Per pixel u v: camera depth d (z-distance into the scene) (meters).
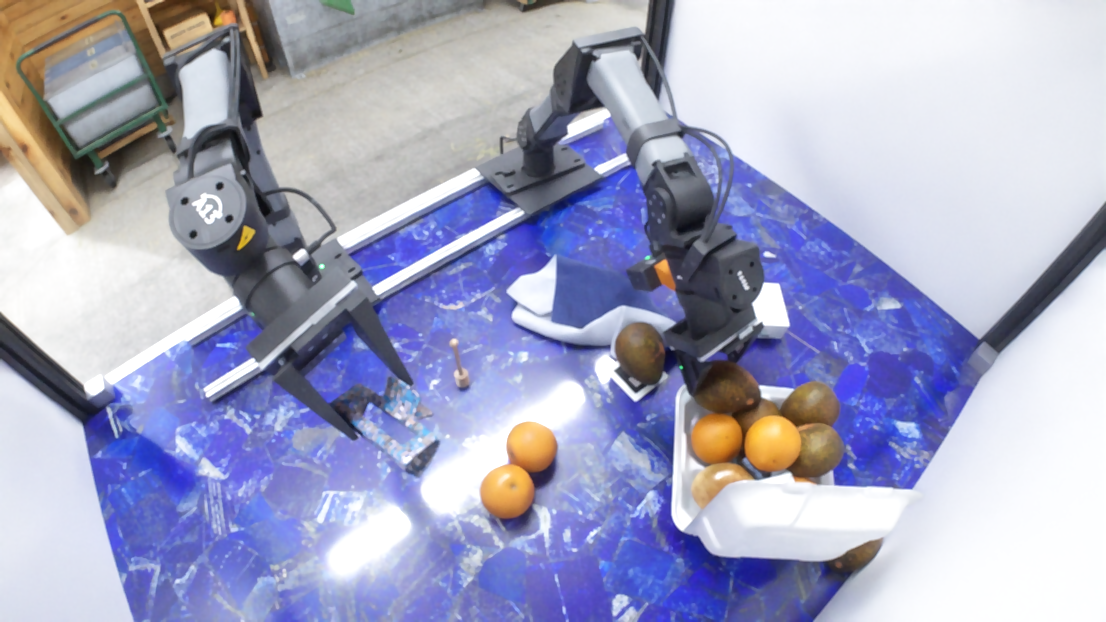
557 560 0.657
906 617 0.380
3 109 1.759
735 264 0.535
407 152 2.616
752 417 0.695
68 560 0.516
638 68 0.626
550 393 0.803
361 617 0.606
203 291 2.087
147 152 2.756
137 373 0.813
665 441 0.755
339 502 0.697
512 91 2.958
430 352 0.846
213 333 0.862
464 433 0.764
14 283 2.140
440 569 0.648
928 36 0.674
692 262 0.555
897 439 0.744
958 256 0.822
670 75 1.177
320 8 2.947
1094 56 0.486
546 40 3.373
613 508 0.698
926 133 0.764
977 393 0.752
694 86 1.139
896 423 0.760
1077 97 0.532
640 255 0.968
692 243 0.578
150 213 2.410
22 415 0.580
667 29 1.093
